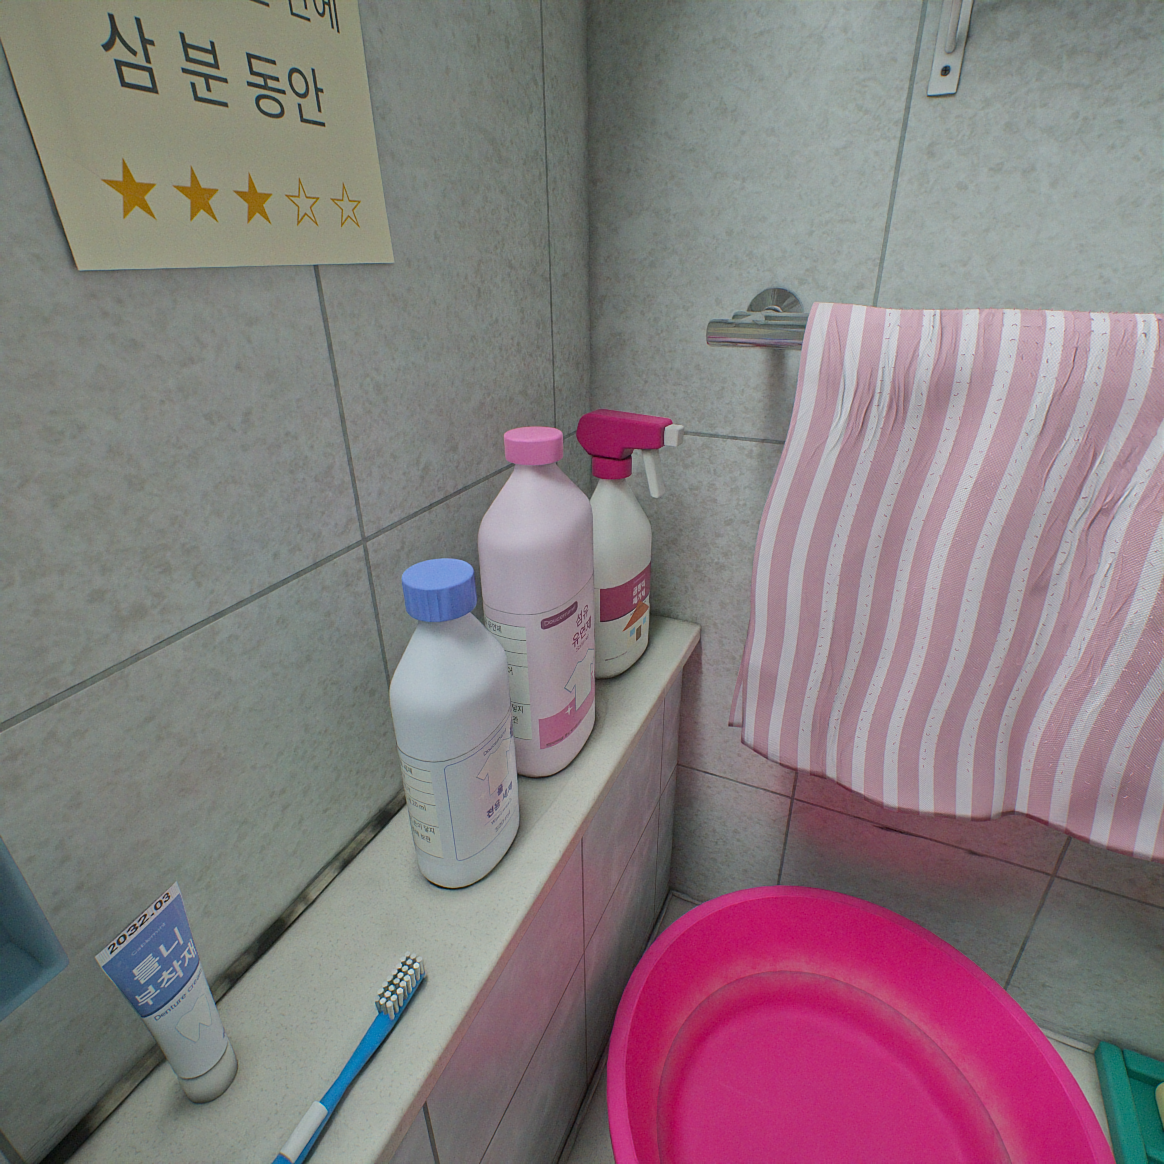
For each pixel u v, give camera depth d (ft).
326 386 1.151
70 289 0.780
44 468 0.788
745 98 1.635
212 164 0.902
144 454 0.891
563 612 1.459
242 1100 1.014
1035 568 1.340
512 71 1.468
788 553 1.522
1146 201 1.410
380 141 1.164
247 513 1.052
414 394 1.362
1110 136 1.393
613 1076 1.858
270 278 1.016
